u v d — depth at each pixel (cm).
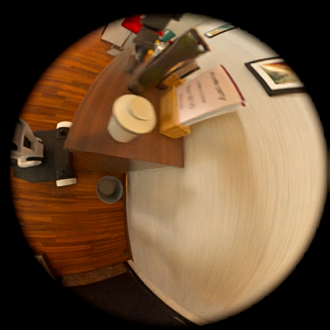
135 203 81.2
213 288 21.6
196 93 24.5
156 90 34.1
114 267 68.2
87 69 52.3
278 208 16.1
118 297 27.9
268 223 17.5
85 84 58.9
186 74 34.1
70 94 48.6
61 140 43.5
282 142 16.3
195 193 40.8
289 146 14.3
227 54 24.0
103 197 76.8
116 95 20.9
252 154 25.0
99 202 81.5
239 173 28.3
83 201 68.4
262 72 14.0
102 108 18.4
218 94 19.3
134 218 82.2
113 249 80.0
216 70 18.1
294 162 13.1
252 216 22.6
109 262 69.8
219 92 19.0
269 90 14.8
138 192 77.8
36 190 29.9
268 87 14.6
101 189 84.8
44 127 34.5
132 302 26.6
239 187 27.9
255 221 21.3
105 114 19.3
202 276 28.6
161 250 52.4
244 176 26.9
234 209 28.0
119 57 18.1
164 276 47.1
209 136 37.9
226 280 19.8
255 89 20.3
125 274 61.9
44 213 32.7
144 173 72.6
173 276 41.3
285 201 14.6
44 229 27.5
